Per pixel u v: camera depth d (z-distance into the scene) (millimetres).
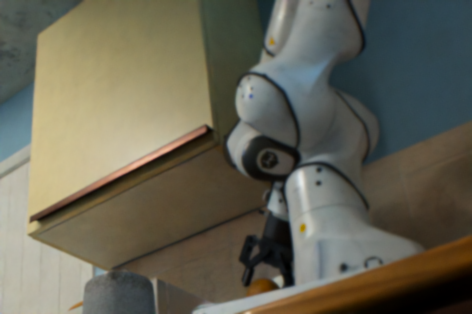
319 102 964
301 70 957
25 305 2244
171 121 1529
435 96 1384
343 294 716
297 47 980
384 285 682
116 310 1070
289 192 961
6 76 2655
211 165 1493
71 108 1843
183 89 1533
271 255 1350
